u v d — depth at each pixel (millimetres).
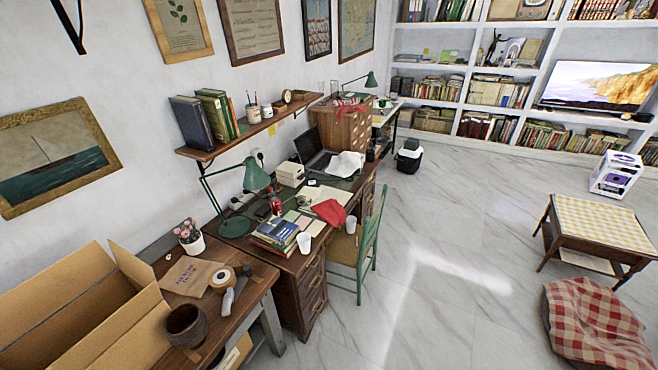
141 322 833
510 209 2632
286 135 2033
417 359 1580
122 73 1008
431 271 2080
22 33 770
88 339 668
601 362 1366
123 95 1029
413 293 1933
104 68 957
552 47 2789
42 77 827
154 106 1139
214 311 1065
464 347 1622
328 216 1518
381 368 1550
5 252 852
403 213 2653
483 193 2861
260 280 1175
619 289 1888
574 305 1626
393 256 2217
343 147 2212
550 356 1562
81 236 1024
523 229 2404
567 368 1509
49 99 853
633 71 2666
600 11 2516
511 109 3255
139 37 1027
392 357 1594
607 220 1841
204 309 1074
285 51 1784
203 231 1487
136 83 1058
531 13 2731
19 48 772
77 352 658
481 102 3392
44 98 842
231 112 1273
